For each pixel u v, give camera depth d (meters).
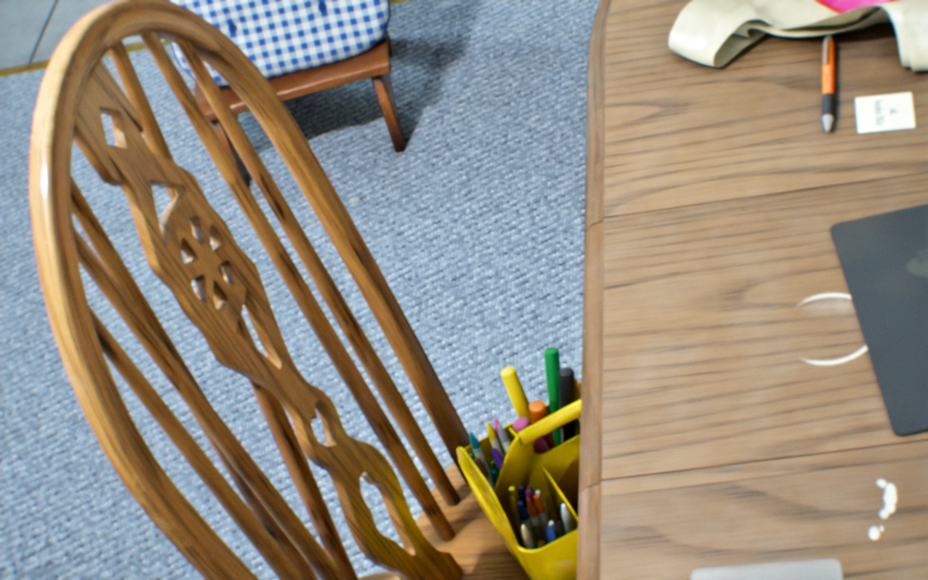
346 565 1.675
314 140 3.081
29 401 2.746
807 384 1.347
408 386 2.566
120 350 1.235
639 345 1.423
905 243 1.431
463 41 3.200
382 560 1.541
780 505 1.266
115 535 2.482
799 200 1.506
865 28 1.665
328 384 2.610
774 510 1.264
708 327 1.419
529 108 2.999
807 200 1.503
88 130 1.266
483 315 2.640
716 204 1.528
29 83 3.477
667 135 1.615
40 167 1.198
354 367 1.594
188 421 2.623
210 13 2.844
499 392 2.512
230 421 2.601
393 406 1.673
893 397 1.312
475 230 2.792
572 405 1.625
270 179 1.518
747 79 1.649
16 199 3.178
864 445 1.288
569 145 2.896
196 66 1.444
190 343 2.755
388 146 3.015
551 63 3.082
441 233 2.807
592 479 1.336
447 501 1.754
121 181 1.293
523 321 2.609
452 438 1.744
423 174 2.932
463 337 2.615
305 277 2.807
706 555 1.249
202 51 1.458
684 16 1.689
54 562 2.470
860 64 1.626
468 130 2.994
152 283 2.892
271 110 1.537
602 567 1.264
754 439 1.319
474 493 1.714
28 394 2.759
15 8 3.734
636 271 1.489
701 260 1.480
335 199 1.614
